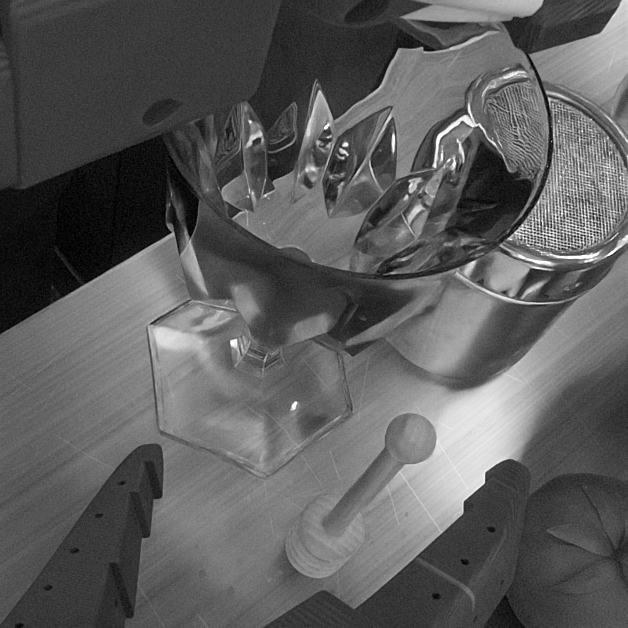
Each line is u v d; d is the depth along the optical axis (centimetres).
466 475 38.0
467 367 38.0
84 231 122.0
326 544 33.1
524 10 12.0
